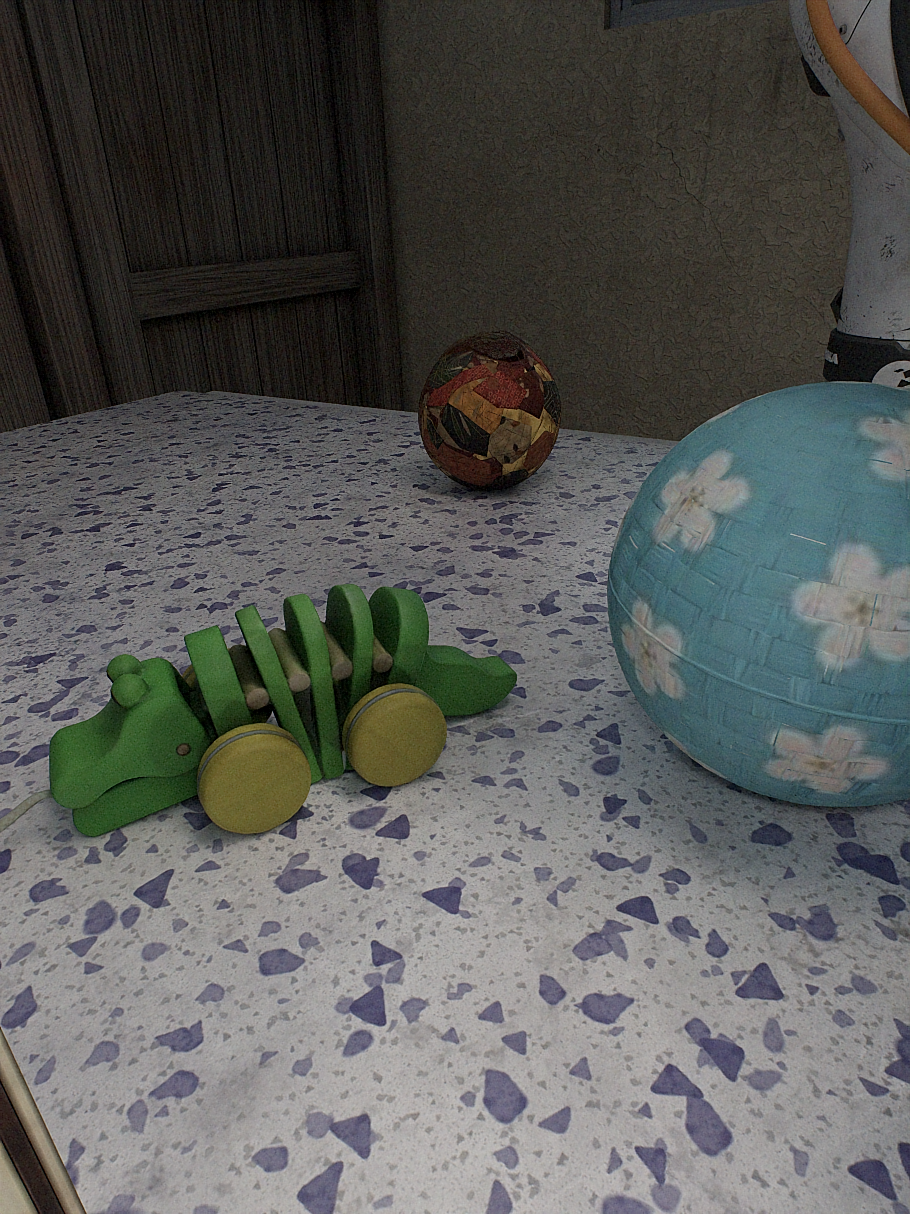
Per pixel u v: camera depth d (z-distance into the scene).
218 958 0.295
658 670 0.311
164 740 0.343
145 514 0.754
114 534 0.708
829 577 0.261
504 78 1.788
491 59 1.787
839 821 0.345
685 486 0.304
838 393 0.297
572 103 1.728
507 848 0.339
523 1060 0.255
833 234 1.556
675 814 0.353
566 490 0.763
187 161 1.662
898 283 0.529
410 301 2.160
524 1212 0.216
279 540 0.677
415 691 0.366
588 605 0.542
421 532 0.679
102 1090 0.252
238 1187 0.225
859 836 0.336
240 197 1.789
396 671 0.376
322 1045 0.262
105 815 0.354
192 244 1.715
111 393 1.552
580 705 0.434
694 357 1.798
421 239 2.066
